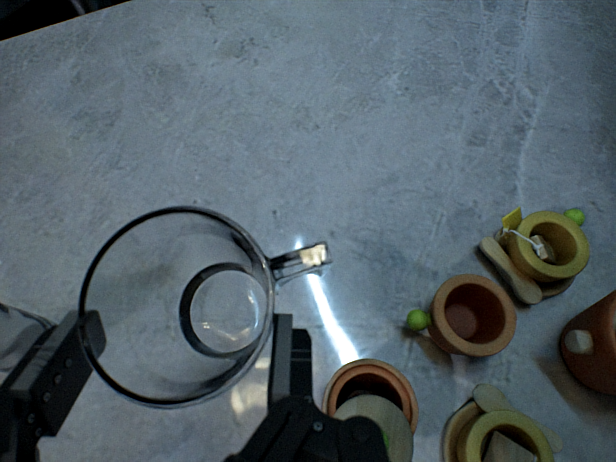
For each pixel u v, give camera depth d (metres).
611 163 0.371
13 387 0.115
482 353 0.261
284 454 0.101
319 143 0.369
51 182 0.345
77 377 0.138
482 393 0.275
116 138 0.364
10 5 0.842
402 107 0.388
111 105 0.378
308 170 0.358
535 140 0.378
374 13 0.436
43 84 0.385
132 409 0.279
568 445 0.279
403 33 0.426
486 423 0.248
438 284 0.321
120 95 0.383
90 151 0.358
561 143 0.377
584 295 0.321
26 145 0.358
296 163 0.360
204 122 0.374
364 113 0.384
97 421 0.276
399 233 0.337
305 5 0.437
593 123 0.388
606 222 0.347
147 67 0.397
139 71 0.395
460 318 0.301
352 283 0.319
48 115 0.372
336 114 0.382
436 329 0.273
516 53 0.420
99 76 0.391
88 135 0.365
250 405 0.283
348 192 0.350
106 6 0.962
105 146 0.361
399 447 0.224
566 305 0.318
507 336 0.266
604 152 0.375
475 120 0.385
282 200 0.345
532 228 0.303
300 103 0.386
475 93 0.397
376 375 0.255
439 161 0.366
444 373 0.295
